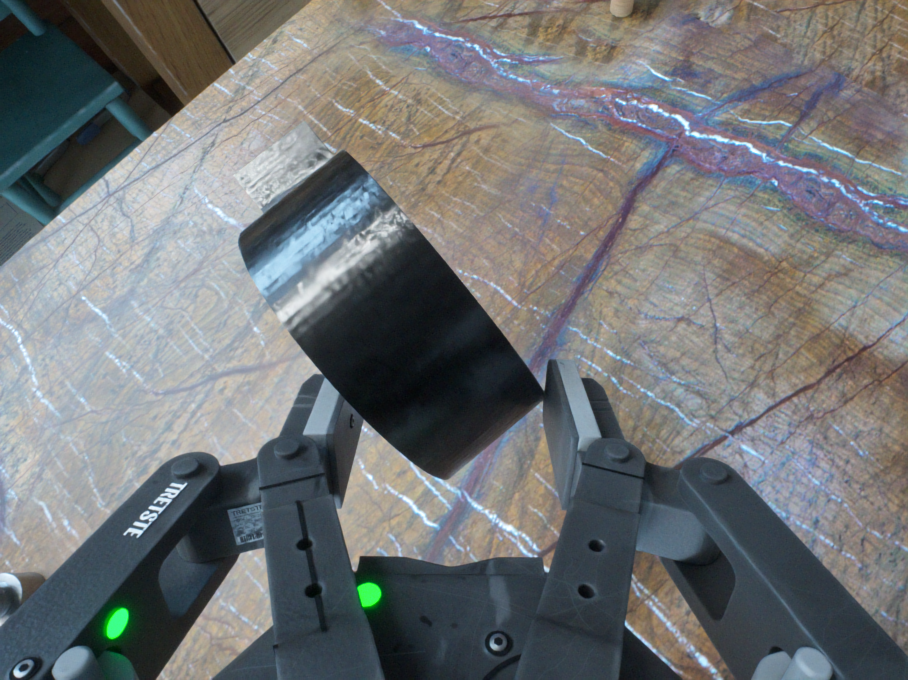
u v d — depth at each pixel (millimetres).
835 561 298
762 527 99
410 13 475
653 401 339
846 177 377
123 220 431
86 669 73
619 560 86
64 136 860
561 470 134
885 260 354
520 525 323
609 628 76
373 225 125
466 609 84
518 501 327
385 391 125
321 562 84
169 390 376
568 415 130
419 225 400
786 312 349
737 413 331
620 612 78
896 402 323
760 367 339
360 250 125
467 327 126
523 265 380
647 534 115
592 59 436
